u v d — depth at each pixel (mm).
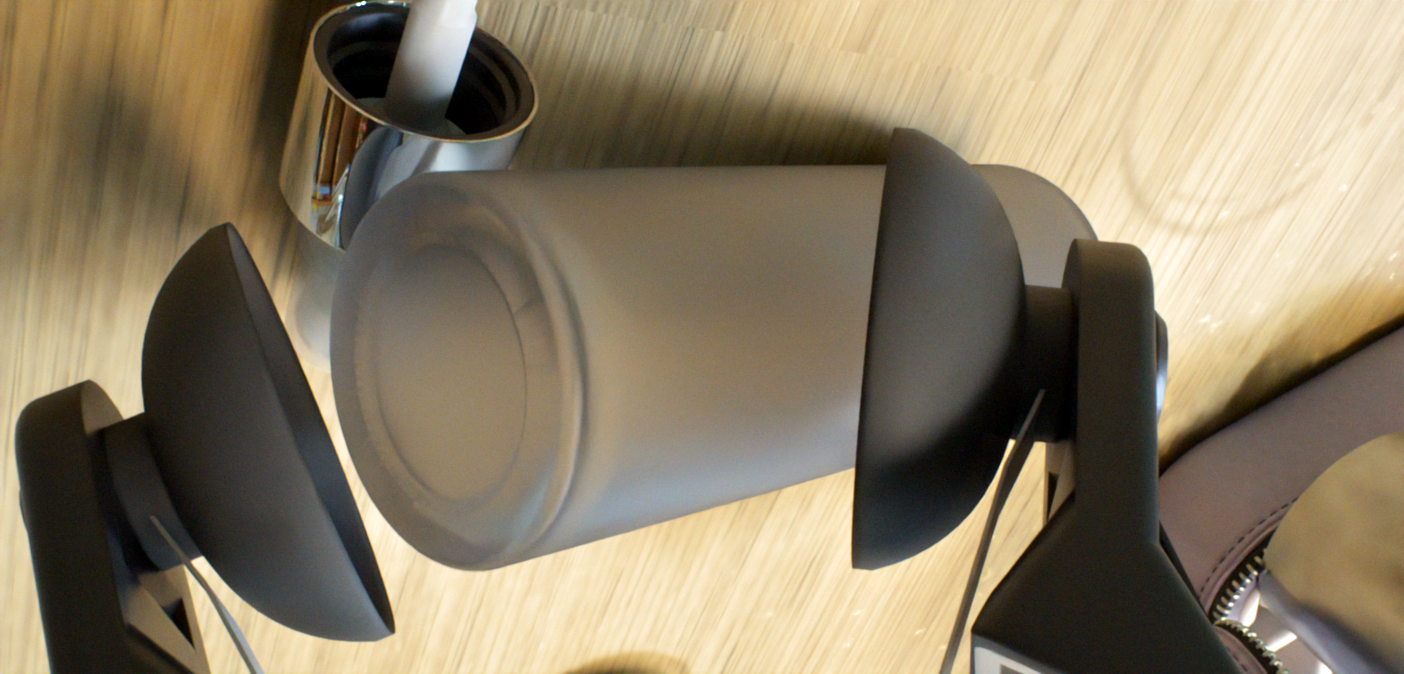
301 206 142
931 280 108
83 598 103
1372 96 237
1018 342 116
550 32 162
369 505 195
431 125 143
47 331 157
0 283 151
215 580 192
